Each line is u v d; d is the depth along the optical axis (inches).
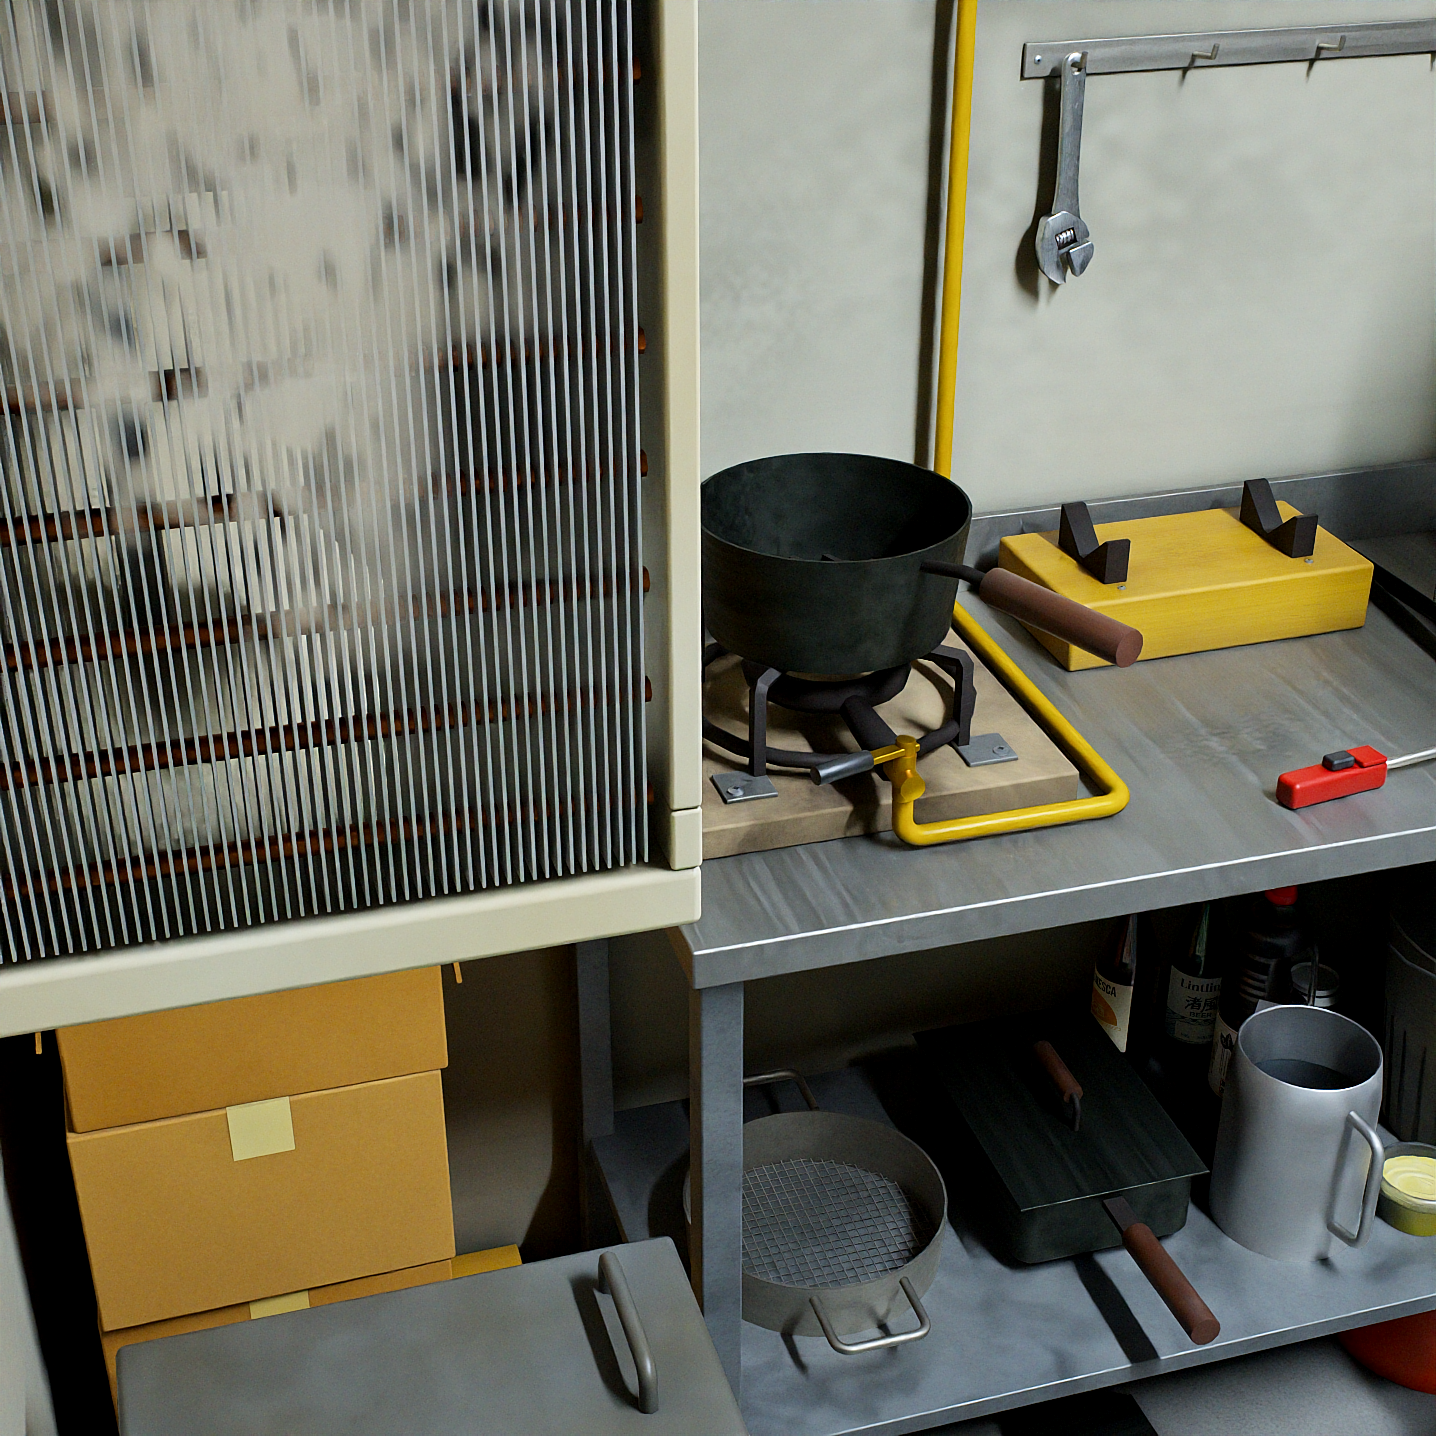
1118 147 76.99
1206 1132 89.05
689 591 27.36
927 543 71.54
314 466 36.13
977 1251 82.73
